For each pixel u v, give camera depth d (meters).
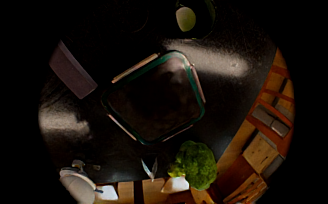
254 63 0.274
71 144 0.279
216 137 0.405
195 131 0.360
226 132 0.404
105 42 0.183
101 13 0.157
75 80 0.185
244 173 2.078
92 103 0.236
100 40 0.179
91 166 0.342
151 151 0.364
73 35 0.162
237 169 2.259
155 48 0.208
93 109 0.244
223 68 0.263
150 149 0.357
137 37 0.191
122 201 2.257
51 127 0.239
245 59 0.262
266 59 0.275
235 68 0.270
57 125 0.241
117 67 0.211
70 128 0.254
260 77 0.304
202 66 0.249
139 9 0.168
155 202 2.664
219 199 2.080
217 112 0.337
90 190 0.198
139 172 0.416
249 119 0.651
